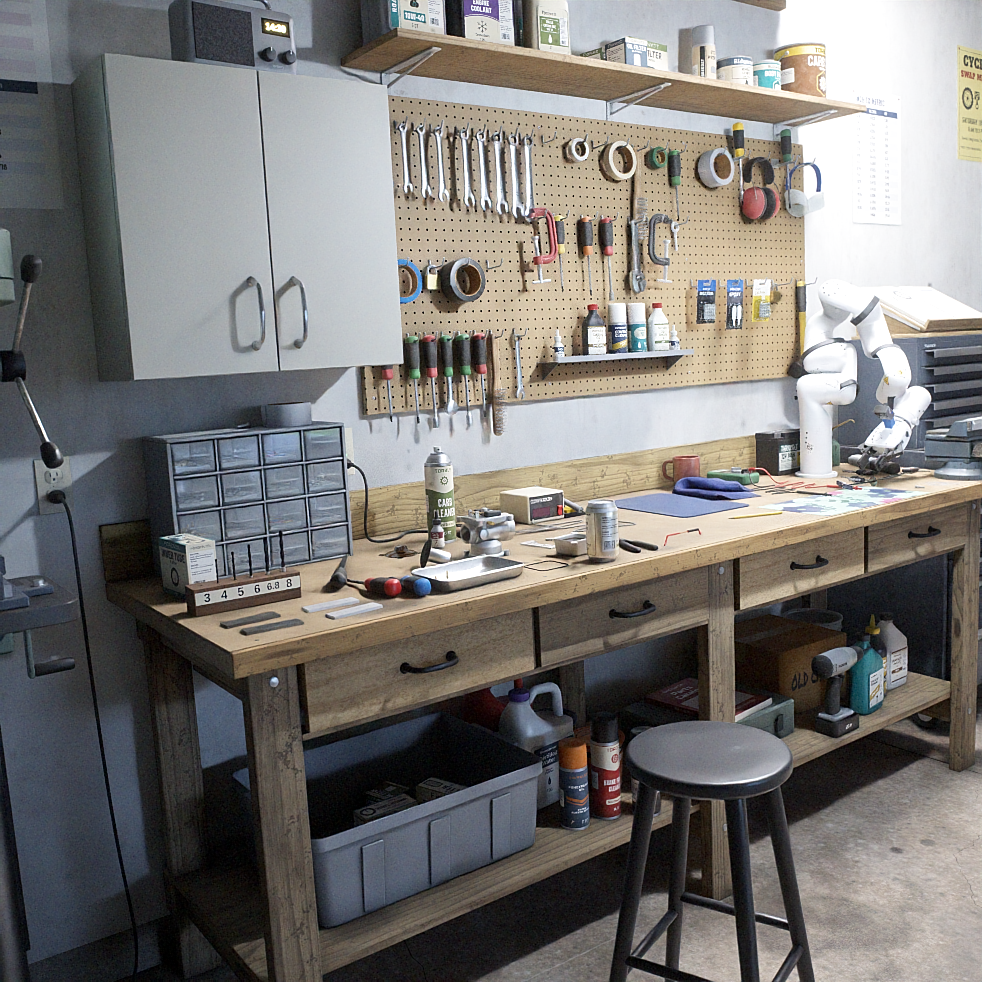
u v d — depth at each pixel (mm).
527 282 2702
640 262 2935
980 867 2500
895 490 2777
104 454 2119
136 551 2155
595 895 2479
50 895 2125
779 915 2348
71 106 2022
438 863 2076
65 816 2131
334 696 1747
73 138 2030
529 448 2780
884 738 3330
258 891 2105
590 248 2775
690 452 3126
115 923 2212
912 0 3652
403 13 2266
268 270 2043
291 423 2191
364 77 2397
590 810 2398
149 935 2260
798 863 2575
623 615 2094
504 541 2350
